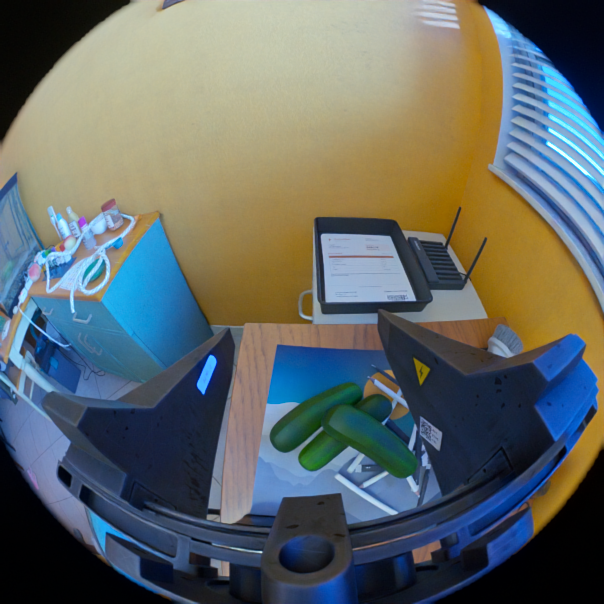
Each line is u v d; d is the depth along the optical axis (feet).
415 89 1.322
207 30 0.840
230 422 1.017
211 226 2.541
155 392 0.171
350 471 0.760
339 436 0.739
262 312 3.715
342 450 0.840
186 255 2.861
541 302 1.048
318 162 1.997
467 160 1.754
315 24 0.907
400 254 2.135
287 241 2.703
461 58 0.862
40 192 1.590
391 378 1.107
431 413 0.195
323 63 1.248
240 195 2.262
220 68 1.231
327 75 1.341
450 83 1.160
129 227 2.004
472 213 1.950
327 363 1.237
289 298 3.446
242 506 0.712
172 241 2.683
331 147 1.877
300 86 1.434
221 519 0.643
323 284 1.894
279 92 1.477
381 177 2.067
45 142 0.980
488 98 1.054
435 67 1.071
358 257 2.094
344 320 1.668
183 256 2.873
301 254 2.842
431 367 0.194
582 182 0.419
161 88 1.255
